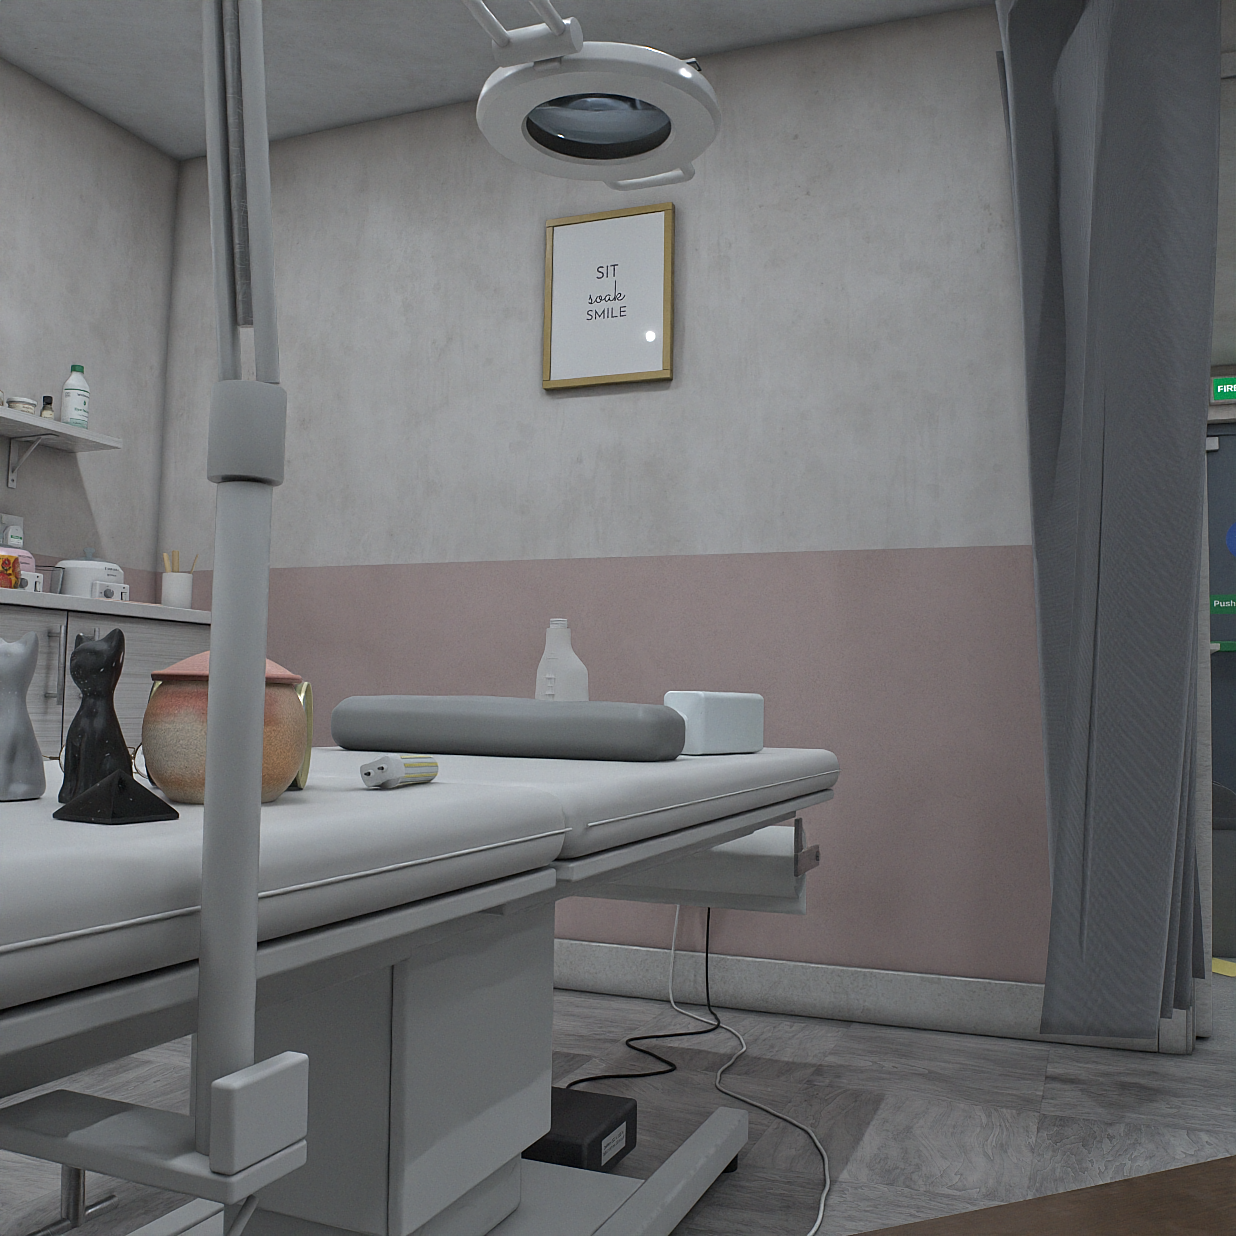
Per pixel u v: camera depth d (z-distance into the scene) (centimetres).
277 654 329.9
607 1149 168.1
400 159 326.6
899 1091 215.2
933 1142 189.4
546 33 91.7
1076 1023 194.4
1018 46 224.6
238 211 60.2
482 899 91.6
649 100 99.1
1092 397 207.5
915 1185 171.8
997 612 259.2
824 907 268.6
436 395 316.6
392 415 321.4
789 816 205.6
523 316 308.5
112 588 293.9
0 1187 162.4
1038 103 224.5
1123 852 200.6
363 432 324.5
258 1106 56.6
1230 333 499.2
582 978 287.7
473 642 307.0
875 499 271.0
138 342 342.2
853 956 265.4
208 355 347.1
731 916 276.5
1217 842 336.2
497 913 108.0
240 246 60.3
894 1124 197.7
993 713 258.0
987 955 254.7
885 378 272.1
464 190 318.1
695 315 290.6
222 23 60.1
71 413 305.6
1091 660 203.3
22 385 304.1
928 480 266.8
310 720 100.5
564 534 299.6
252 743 59.3
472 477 310.7
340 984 120.1
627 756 152.1
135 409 341.1
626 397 296.0
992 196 265.8
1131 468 208.5
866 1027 259.0
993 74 267.5
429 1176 120.6
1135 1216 57.8
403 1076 116.8
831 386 276.7
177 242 355.0
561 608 298.4
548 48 92.1
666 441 291.1
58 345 315.0
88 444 307.5
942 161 270.5
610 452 296.5
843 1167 178.7
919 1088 217.0
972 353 265.1
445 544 312.3
